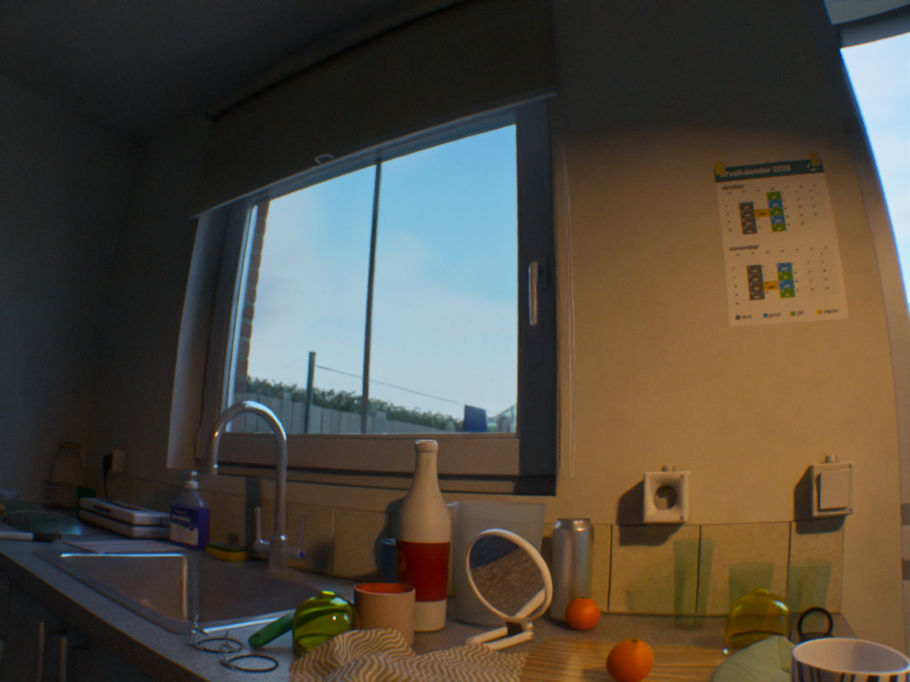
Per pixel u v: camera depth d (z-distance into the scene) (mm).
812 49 864
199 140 1868
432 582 773
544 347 1142
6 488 1458
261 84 1648
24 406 1658
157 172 1998
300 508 1244
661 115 1008
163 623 627
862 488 711
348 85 1462
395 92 1356
